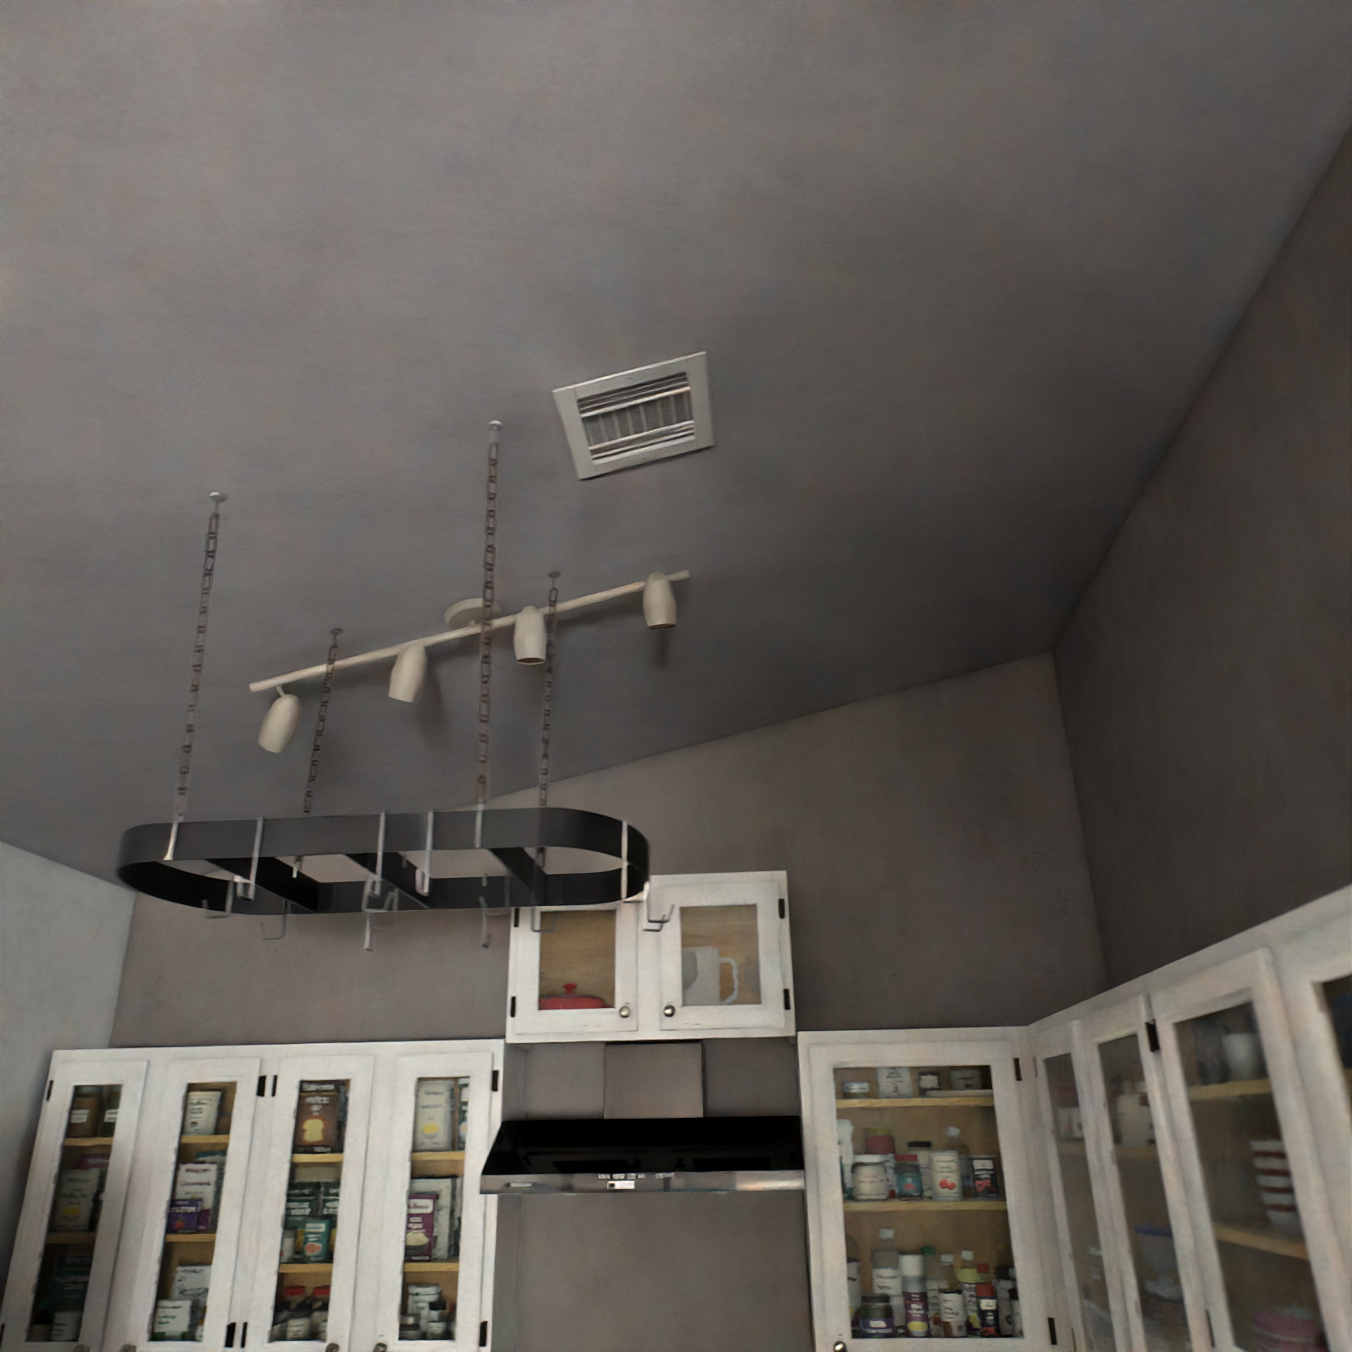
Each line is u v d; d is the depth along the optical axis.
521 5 1.177
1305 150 1.678
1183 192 1.696
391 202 1.361
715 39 1.269
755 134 1.403
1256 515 2.021
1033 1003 3.039
